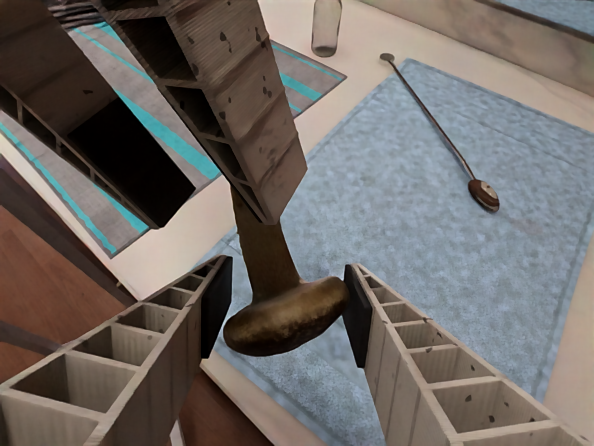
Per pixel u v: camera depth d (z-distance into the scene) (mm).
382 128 410
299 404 245
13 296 1223
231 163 60
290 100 439
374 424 239
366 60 497
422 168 376
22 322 1173
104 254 312
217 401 1056
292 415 244
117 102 84
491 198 349
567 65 461
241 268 303
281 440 236
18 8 70
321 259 310
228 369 260
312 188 356
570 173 378
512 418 52
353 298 94
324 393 249
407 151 389
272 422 242
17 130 397
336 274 302
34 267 1288
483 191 355
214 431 1012
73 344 55
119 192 86
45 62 74
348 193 353
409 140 400
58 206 340
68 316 1189
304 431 239
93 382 52
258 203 66
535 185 366
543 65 479
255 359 261
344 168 372
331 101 442
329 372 257
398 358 61
